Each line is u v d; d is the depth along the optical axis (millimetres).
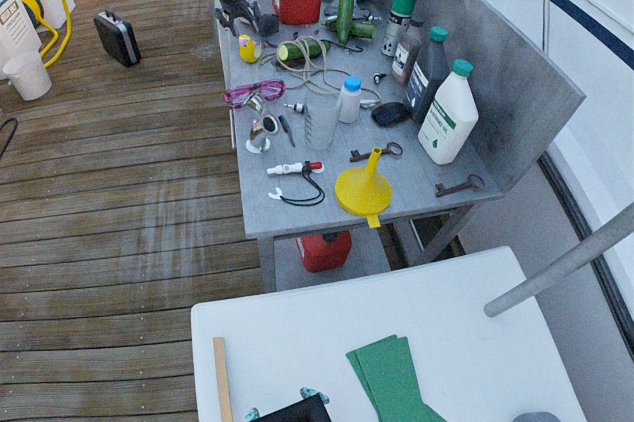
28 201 1586
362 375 545
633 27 781
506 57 638
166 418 1081
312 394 444
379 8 1205
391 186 708
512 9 1293
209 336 574
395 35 943
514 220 1267
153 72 2312
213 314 599
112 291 1359
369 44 1056
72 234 1502
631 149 873
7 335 1163
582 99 481
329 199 677
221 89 2224
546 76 544
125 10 2938
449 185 721
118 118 2010
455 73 629
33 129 1911
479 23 697
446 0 799
